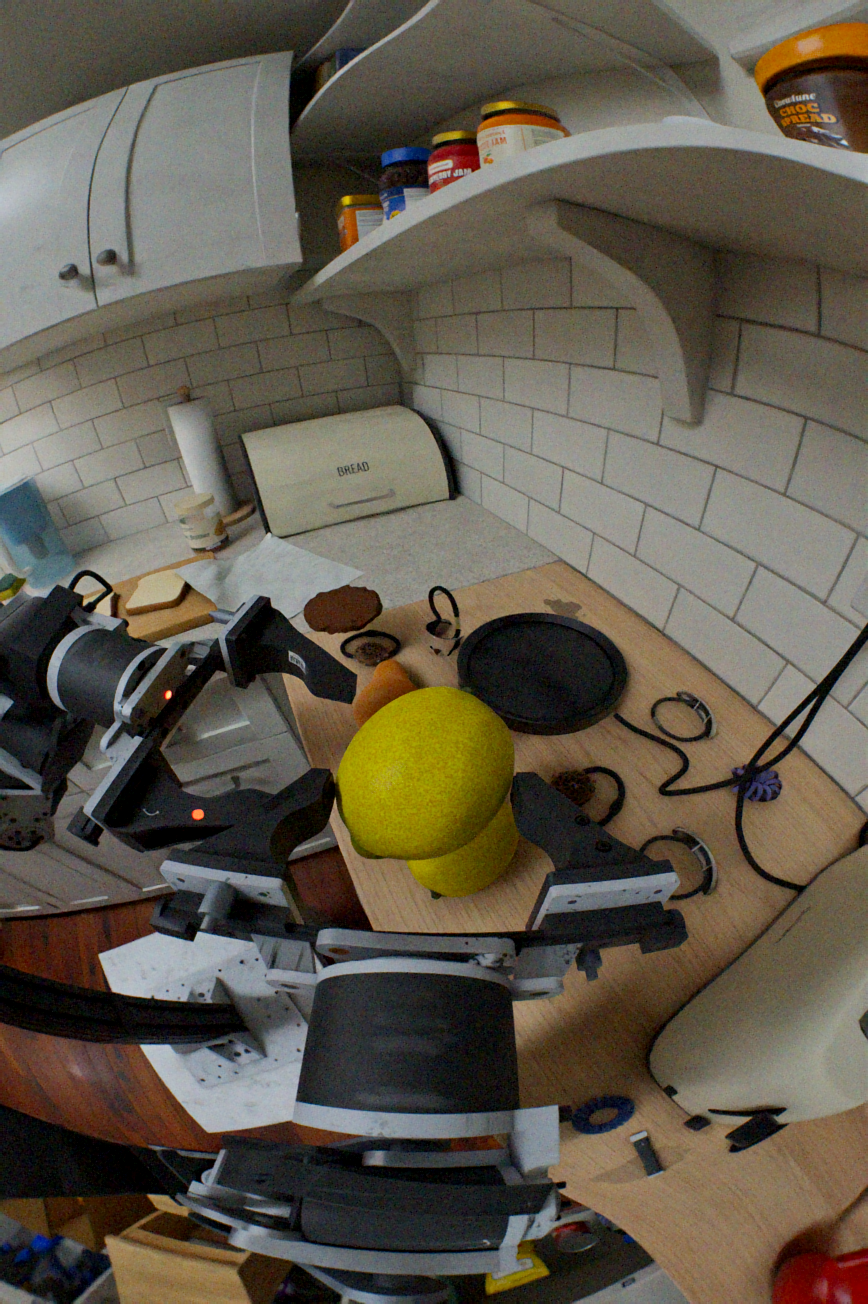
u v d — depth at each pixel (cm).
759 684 38.4
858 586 25.4
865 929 9.6
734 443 32.0
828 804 29.0
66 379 62.6
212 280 46.4
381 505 82.0
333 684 22.2
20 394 59.0
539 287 43.4
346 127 32.3
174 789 15.5
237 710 63.9
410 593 60.9
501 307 51.8
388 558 69.3
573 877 11.5
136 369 68.7
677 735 38.4
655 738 37.9
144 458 81.7
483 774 16.8
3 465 66.1
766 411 27.5
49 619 19.8
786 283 18.3
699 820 31.0
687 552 42.7
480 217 22.7
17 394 58.6
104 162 17.7
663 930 10.6
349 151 43.9
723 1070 8.5
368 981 8.2
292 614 58.6
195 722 62.0
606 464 48.9
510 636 49.8
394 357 89.1
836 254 9.9
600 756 37.7
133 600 59.8
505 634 50.2
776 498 30.3
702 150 5.1
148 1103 40.9
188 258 40.3
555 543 65.6
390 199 33.1
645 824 31.7
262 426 88.6
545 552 67.7
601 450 48.6
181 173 28.4
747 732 37.3
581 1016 20.2
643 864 11.7
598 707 40.2
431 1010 7.4
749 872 26.3
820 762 32.3
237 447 89.4
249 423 87.0
